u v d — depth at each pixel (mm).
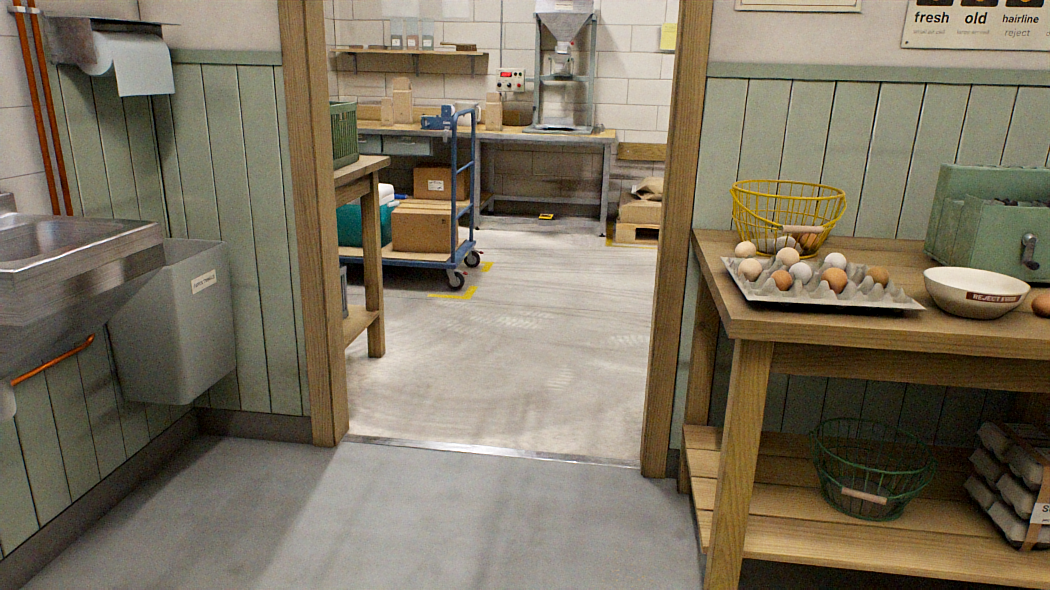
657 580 1759
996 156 1789
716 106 1841
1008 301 1220
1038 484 1467
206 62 1978
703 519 1607
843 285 1319
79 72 1763
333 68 5759
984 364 1259
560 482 2161
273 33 1936
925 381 1283
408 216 3980
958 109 1768
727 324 1276
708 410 2116
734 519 1413
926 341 1209
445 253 4028
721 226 1937
